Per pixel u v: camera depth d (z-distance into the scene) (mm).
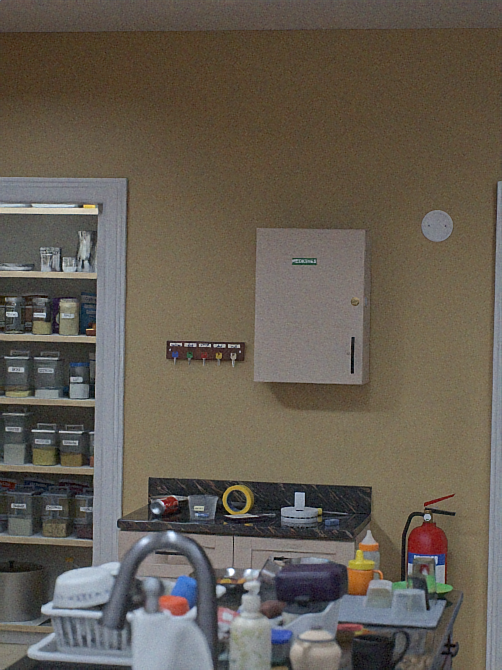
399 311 6286
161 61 6432
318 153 6326
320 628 3707
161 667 2902
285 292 6185
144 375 6485
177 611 3864
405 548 6311
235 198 6393
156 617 2907
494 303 6217
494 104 6194
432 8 5764
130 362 6494
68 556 8454
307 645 3662
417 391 6283
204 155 6411
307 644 3664
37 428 8149
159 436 6482
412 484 6298
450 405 6261
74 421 8425
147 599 2926
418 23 6115
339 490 6332
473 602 6268
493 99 6194
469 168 6219
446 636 4265
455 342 6250
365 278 6153
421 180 6255
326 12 5897
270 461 6400
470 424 6249
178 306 6450
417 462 6292
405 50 6251
